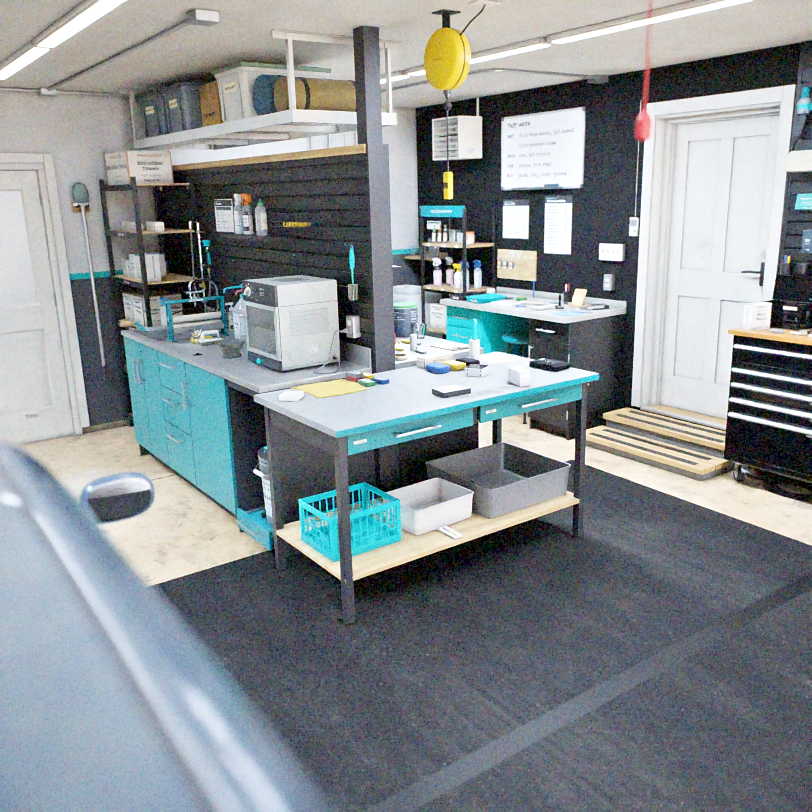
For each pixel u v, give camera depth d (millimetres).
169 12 3358
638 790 2427
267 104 4133
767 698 2842
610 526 4292
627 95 5534
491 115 6648
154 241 6289
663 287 5692
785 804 2364
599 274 5998
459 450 4580
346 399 3568
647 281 5654
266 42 4060
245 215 4743
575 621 3366
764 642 3184
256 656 3174
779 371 4470
